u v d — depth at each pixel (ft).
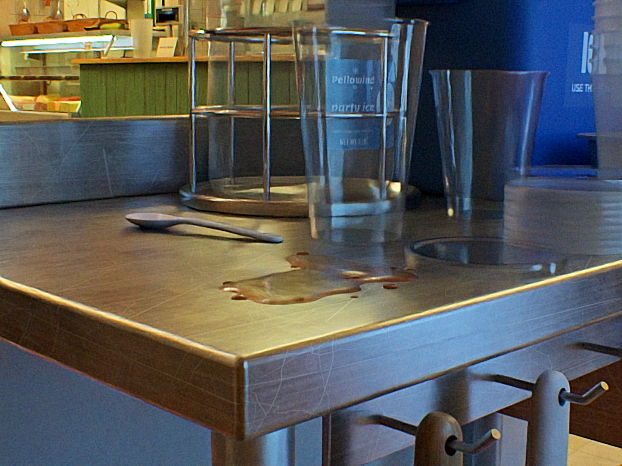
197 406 1.350
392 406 1.682
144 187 3.003
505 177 2.917
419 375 1.553
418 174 3.138
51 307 1.617
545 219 2.090
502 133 2.894
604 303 1.970
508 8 2.817
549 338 1.837
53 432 3.186
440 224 2.481
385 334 1.478
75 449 3.256
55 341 1.621
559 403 1.818
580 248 2.070
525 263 1.963
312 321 1.474
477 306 1.645
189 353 1.349
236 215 2.599
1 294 1.747
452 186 3.046
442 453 1.547
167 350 1.386
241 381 1.283
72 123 2.793
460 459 1.572
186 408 1.369
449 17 2.961
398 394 1.689
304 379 1.363
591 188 2.171
